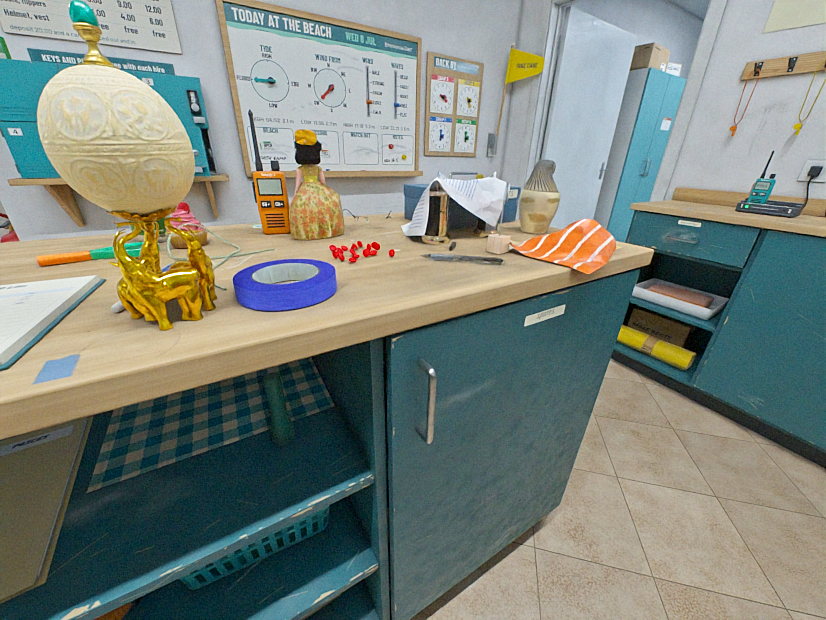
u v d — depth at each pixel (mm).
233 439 558
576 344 627
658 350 1693
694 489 1143
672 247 1477
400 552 581
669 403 1559
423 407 458
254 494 468
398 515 531
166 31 1473
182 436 560
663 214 1484
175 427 578
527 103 2466
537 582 882
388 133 2177
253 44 1646
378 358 404
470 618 808
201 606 545
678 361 1624
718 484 1162
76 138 231
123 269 285
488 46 2328
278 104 1799
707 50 1531
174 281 305
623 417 1468
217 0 1508
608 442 1335
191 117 1460
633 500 1104
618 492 1130
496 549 834
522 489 768
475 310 434
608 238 608
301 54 1766
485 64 2369
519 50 2307
